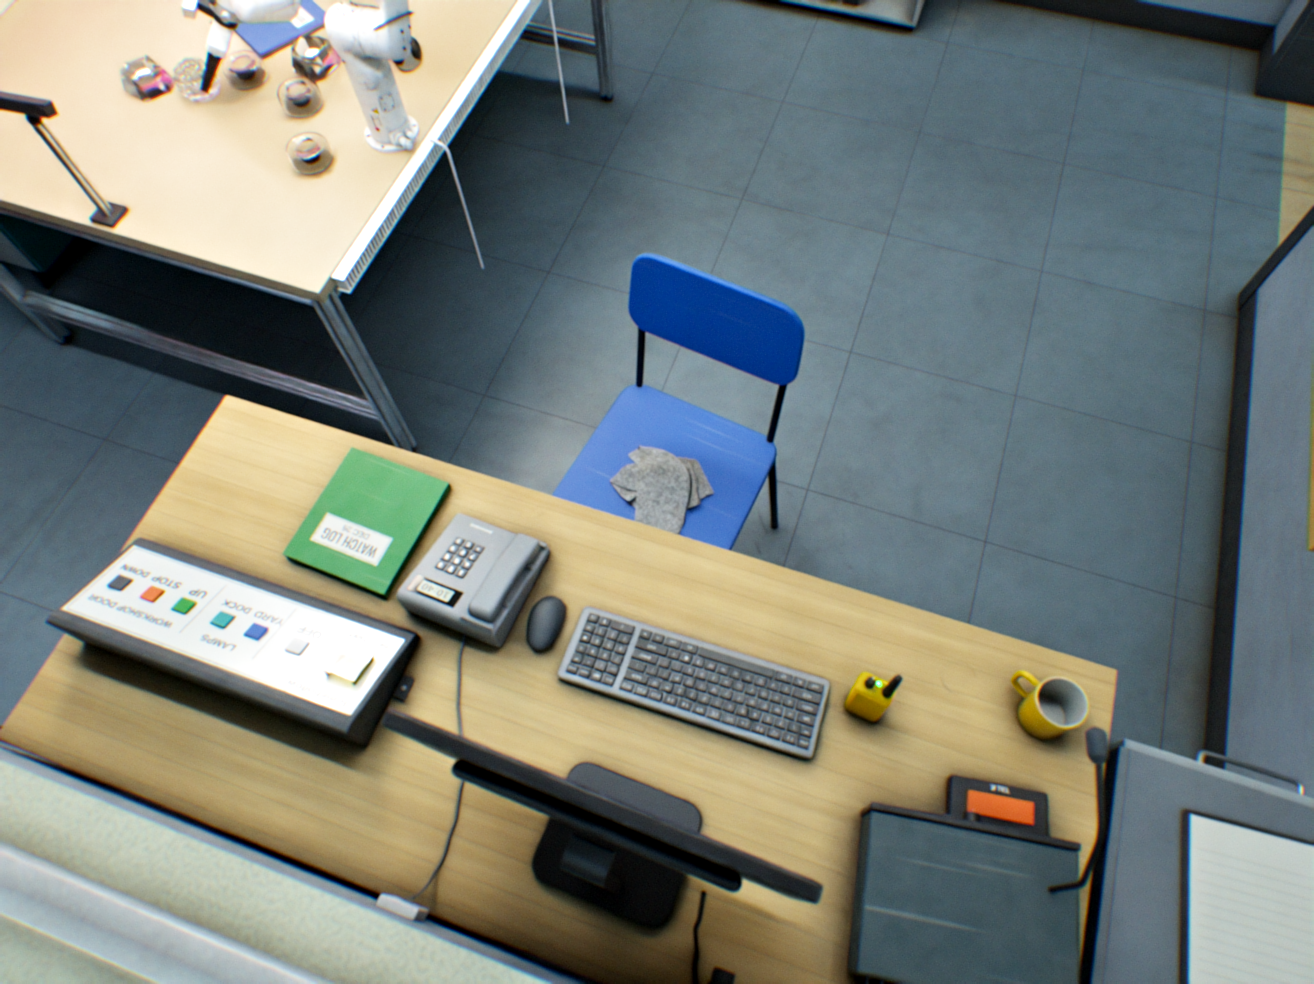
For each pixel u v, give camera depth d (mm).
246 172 2048
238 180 2037
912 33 3340
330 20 1818
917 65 3260
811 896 945
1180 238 2866
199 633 1450
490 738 1449
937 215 2929
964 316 2740
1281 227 2879
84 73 2213
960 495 2462
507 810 1398
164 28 2286
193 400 2650
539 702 1474
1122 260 2829
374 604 1557
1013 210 2933
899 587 2343
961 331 2715
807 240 2890
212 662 1412
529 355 2703
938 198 2963
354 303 2805
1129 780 1421
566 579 1572
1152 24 3302
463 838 1380
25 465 2558
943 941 1222
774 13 3407
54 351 2740
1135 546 2384
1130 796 1410
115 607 1470
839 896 1334
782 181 3010
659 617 1538
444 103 2141
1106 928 1326
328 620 1497
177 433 2598
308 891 1155
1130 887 1351
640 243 2897
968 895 1247
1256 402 2424
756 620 1532
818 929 1314
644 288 1825
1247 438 2412
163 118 2134
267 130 2110
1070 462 2503
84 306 2818
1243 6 3151
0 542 2448
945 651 1501
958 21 3367
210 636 1448
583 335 2733
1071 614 2301
